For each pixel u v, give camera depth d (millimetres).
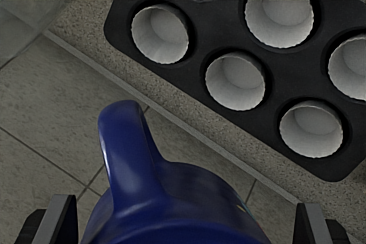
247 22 541
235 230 175
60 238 175
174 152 656
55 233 172
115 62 677
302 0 538
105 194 253
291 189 682
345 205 663
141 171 186
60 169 579
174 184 220
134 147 188
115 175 186
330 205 672
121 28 610
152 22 619
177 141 669
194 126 685
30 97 620
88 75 676
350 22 507
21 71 637
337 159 597
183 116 683
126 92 684
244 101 608
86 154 604
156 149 253
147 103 686
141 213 184
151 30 622
